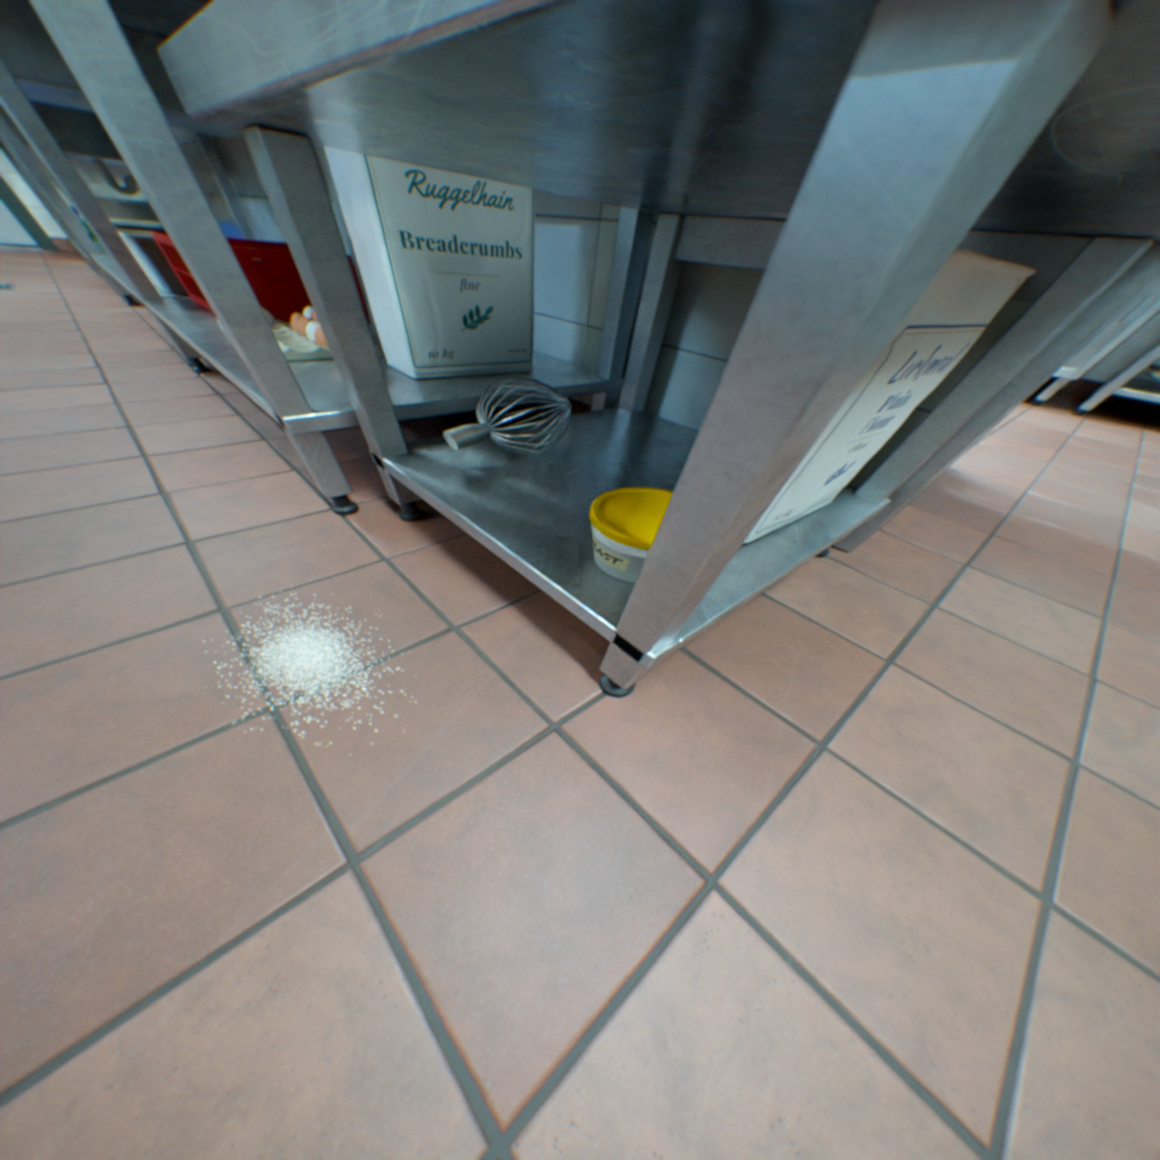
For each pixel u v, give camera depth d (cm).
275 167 32.4
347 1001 26.0
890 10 8.7
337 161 50.9
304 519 66.8
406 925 29.0
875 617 60.7
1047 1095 25.6
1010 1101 25.4
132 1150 21.3
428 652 48.1
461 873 31.7
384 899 30.1
